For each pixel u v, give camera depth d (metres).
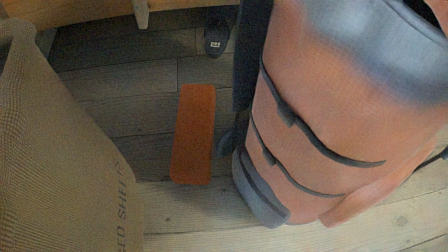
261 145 0.452
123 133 0.825
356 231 0.689
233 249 0.675
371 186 0.395
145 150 0.800
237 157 0.572
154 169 0.774
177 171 0.720
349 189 0.400
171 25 1.038
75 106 0.424
